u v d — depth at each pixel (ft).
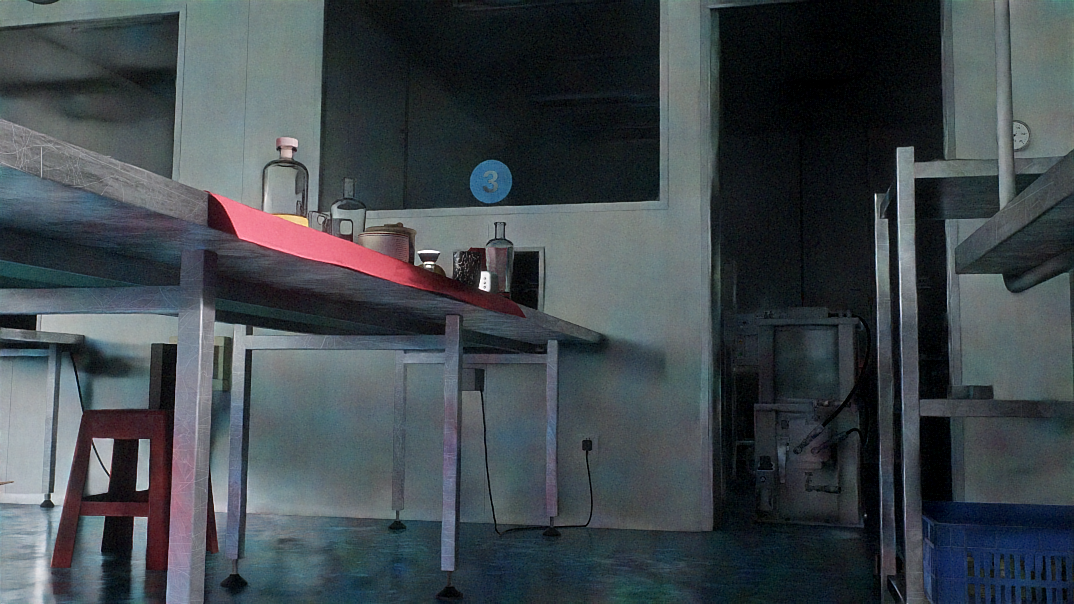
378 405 13.968
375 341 8.734
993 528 5.778
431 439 13.747
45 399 15.201
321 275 5.793
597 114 26.215
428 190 23.058
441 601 8.287
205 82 15.060
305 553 10.668
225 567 9.771
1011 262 4.925
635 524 12.981
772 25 19.794
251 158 14.768
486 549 11.076
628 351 13.235
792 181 27.642
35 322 20.666
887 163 27.108
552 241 13.607
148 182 3.748
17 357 15.381
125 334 14.986
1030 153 12.319
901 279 5.966
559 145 29.246
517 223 13.743
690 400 12.993
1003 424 12.114
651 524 12.941
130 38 20.920
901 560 9.715
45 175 3.220
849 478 13.409
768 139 27.895
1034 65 12.400
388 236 6.519
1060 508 6.951
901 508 15.638
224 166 14.858
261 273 5.726
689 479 12.906
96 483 14.872
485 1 18.292
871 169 27.189
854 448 13.421
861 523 13.305
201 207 4.092
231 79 14.963
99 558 10.212
